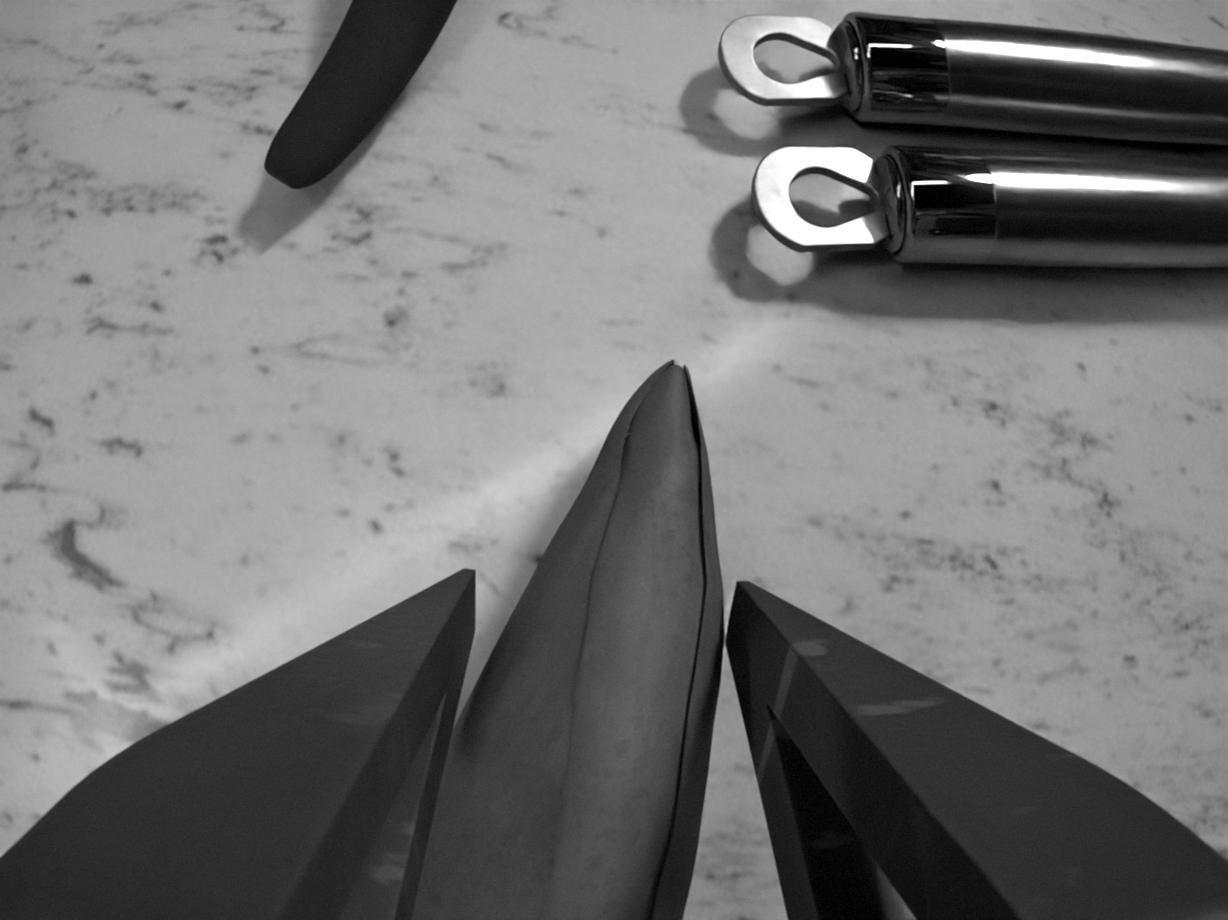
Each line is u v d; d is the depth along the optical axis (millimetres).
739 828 132
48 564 130
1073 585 144
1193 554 148
